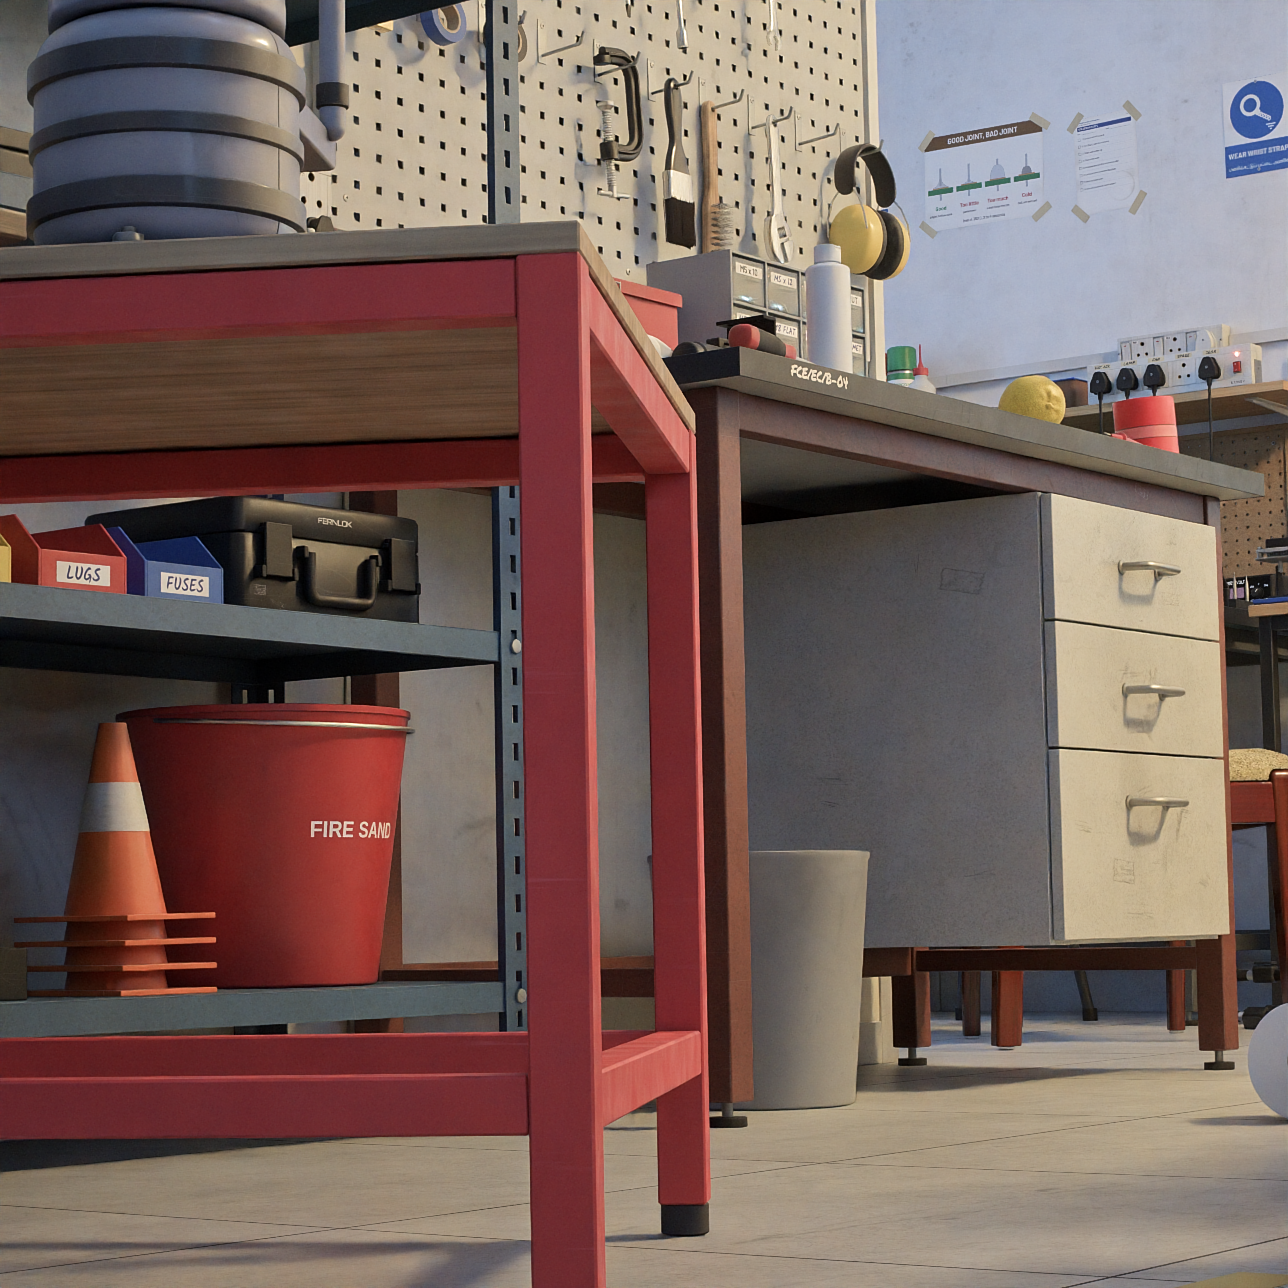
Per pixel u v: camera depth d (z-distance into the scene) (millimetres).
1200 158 6183
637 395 1728
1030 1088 3566
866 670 3707
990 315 6466
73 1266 1863
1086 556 3627
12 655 2987
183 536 2890
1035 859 3547
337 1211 2197
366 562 2976
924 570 3666
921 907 3638
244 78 1760
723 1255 1866
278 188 1778
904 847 3658
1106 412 5996
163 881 2894
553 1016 1450
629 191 3869
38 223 1770
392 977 3277
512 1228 2054
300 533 2913
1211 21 6187
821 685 3746
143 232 1735
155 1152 2801
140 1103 1471
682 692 2010
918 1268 1777
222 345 1706
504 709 3007
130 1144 2910
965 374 6476
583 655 1464
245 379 1813
